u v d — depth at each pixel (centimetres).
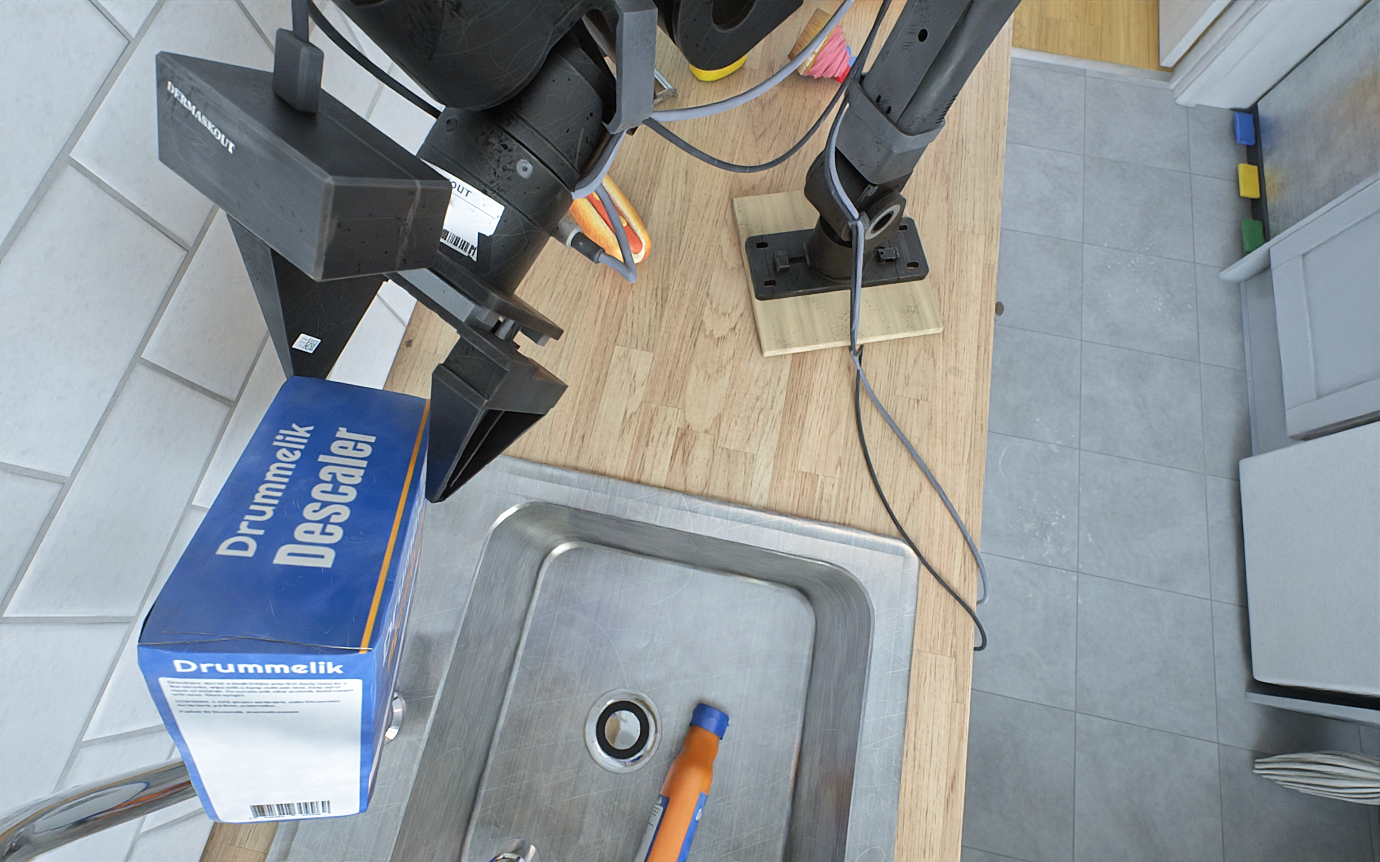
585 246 25.6
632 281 25.7
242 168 15.7
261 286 24.9
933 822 47.5
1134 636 138.9
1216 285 166.7
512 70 19.2
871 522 54.5
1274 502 135.5
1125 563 143.8
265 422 25.2
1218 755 131.7
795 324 59.2
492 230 23.1
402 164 17.6
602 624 67.9
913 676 50.7
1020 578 142.6
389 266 18.3
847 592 56.4
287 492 23.1
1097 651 137.8
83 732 34.8
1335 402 128.2
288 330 26.2
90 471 32.1
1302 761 121.5
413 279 21.9
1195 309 164.4
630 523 54.5
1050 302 164.6
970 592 52.8
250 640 18.8
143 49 30.6
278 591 20.2
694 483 55.4
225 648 18.4
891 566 53.1
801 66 67.0
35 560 30.4
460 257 23.0
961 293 61.6
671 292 61.3
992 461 151.0
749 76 69.8
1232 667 137.1
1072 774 130.3
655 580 69.4
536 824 62.0
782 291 59.1
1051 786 129.6
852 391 58.3
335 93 44.1
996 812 128.0
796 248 60.6
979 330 60.4
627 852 61.3
